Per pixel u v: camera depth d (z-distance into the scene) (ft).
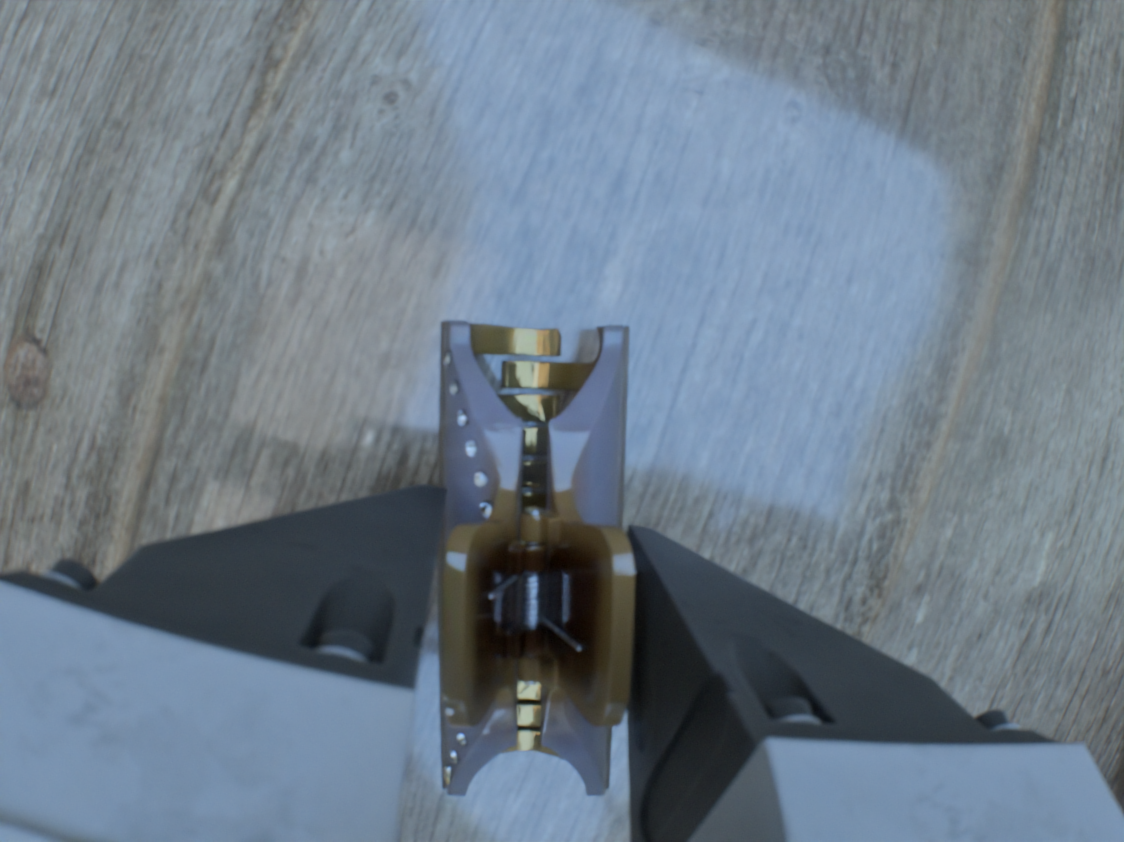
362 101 0.467
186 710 0.166
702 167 0.489
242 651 0.195
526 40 0.472
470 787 0.512
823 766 0.201
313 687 0.184
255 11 0.454
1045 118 0.507
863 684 0.267
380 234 0.475
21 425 0.463
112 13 0.443
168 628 0.194
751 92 0.487
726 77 0.485
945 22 0.494
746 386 0.504
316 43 0.460
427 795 0.510
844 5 0.487
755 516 0.512
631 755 0.322
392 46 0.465
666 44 0.480
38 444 0.465
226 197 0.464
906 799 0.195
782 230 0.497
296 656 0.202
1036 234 0.514
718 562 0.512
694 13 0.479
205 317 0.470
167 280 0.465
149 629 0.182
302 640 0.214
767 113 0.489
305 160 0.467
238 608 0.218
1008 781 0.206
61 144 0.448
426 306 0.482
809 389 0.508
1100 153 0.514
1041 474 0.531
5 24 0.434
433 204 0.477
